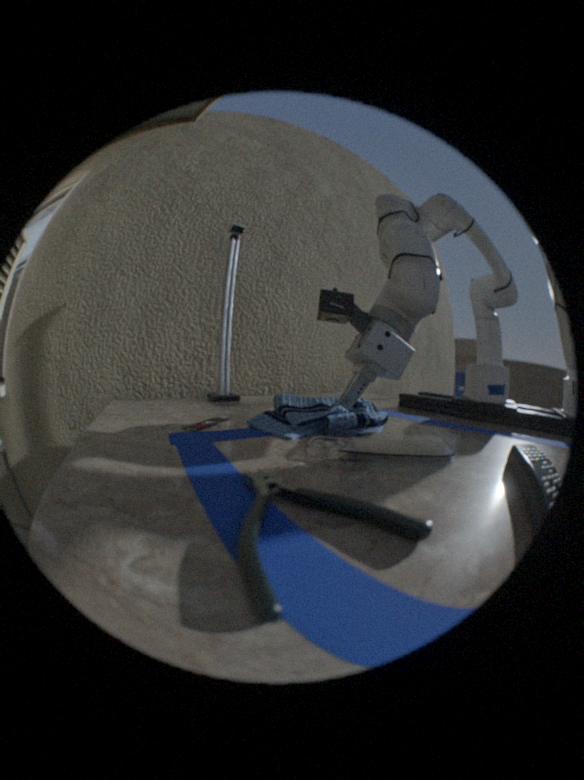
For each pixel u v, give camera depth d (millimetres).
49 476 321
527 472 54
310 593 52
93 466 123
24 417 270
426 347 1226
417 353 1151
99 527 63
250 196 568
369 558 68
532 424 159
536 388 3108
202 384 582
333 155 751
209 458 184
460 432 240
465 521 68
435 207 197
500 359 272
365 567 63
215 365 595
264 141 518
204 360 579
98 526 64
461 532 61
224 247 562
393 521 83
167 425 274
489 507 67
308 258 711
